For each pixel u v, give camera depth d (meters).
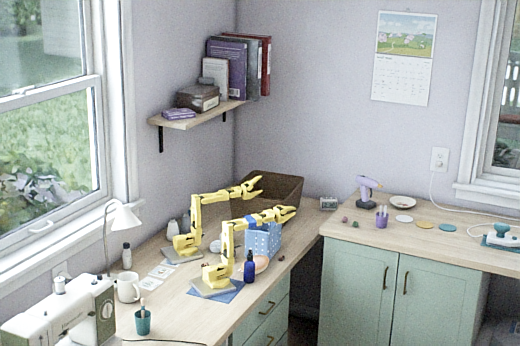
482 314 3.234
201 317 2.490
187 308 2.546
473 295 2.799
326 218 3.383
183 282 2.732
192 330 2.408
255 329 2.749
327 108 3.447
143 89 2.864
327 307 3.132
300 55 3.424
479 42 3.014
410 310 2.946
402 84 3.235
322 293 3.121
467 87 3.111
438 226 3.058
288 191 3.533
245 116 3.671
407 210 3.225
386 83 3.267
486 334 3.211
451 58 3.103
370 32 3.232
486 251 2.828
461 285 2.807
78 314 2.032
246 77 3.243
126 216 2.394
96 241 2.743
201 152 3.428
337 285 3.071
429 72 3.162
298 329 3.779
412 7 3.111
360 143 3.425
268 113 3.604
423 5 3.087
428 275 2.859
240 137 3.725
